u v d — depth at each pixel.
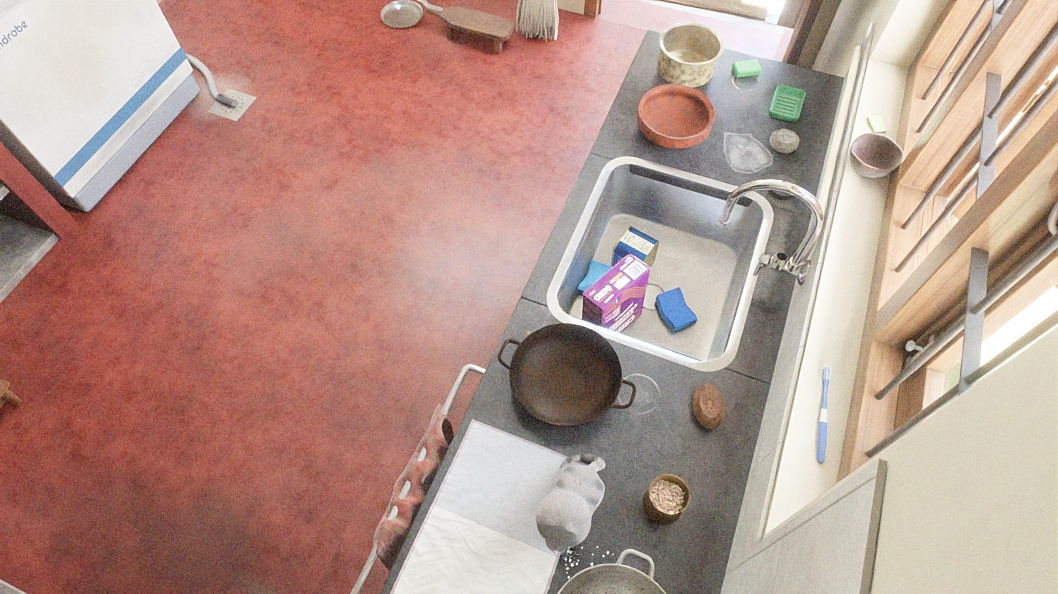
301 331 2.491
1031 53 1.076
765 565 0.990
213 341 2.477
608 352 1.419
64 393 2.382
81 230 2.750
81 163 2.651
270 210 2.784
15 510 2.176
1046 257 0.857
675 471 1.338
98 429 2.311
